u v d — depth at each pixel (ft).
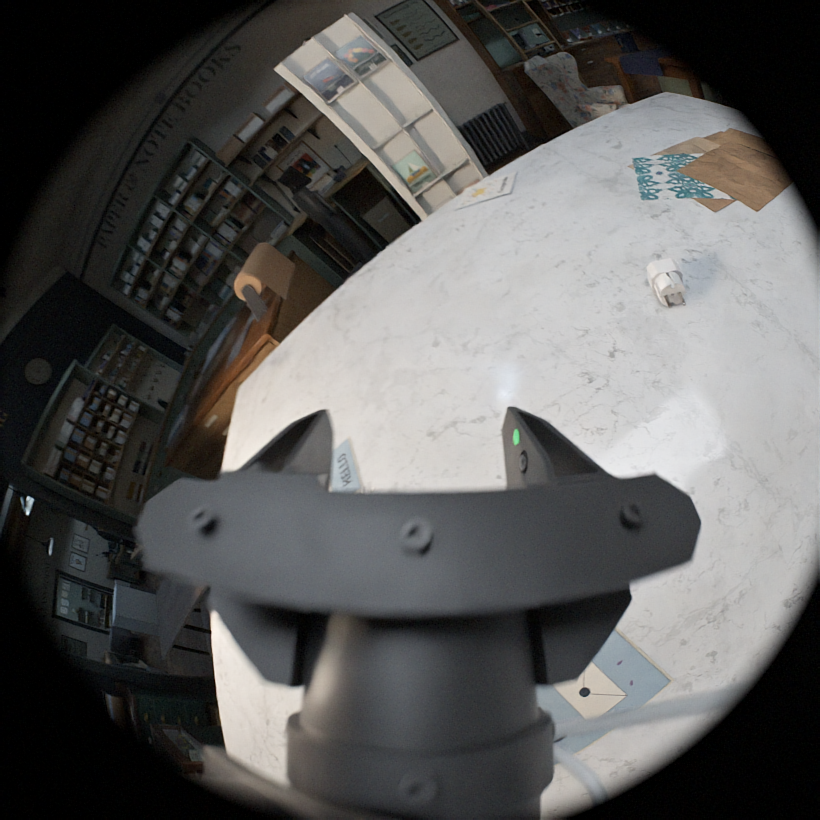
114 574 12.586
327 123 6.815
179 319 9.841
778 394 0.569
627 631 0.630
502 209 1.925
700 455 0.716
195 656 6.908
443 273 1.965
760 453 0.570
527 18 4.194
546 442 0.352
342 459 1.726
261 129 6.028
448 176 3.341
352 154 7.803
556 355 1.212
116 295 8.675
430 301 1.904
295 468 0.198
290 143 6.546
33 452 4.141
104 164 4.798
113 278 7.563
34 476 4.006
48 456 4.807
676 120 1.215
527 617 0.197
